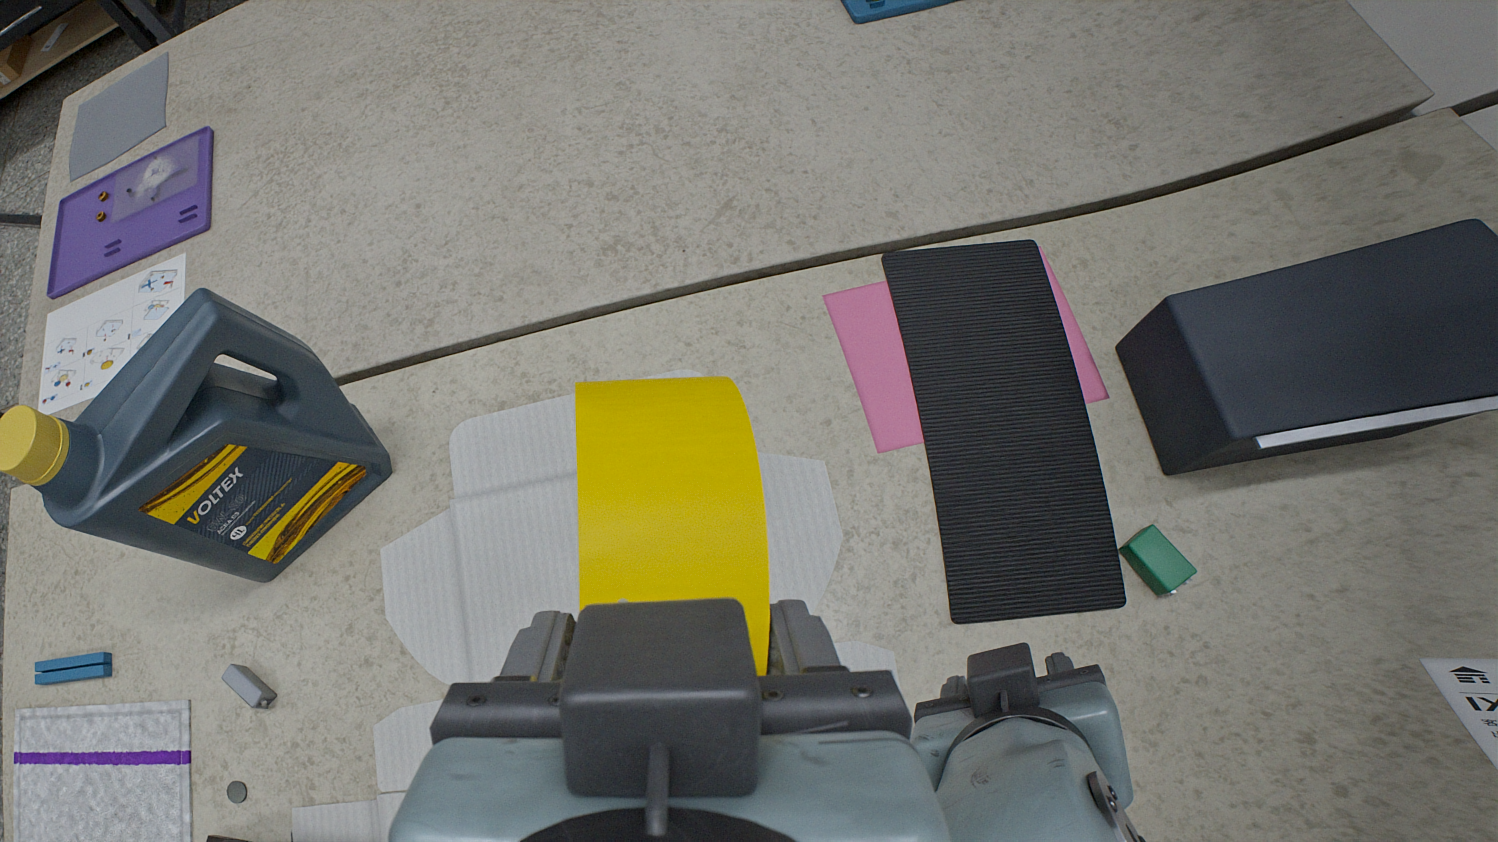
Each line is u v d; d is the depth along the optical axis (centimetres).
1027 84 51.1
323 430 58.6
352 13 84.3
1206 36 46.5
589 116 67.8
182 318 46.6
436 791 13.6
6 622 83.0
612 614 14.1
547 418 62.6
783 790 11.5
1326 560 37.7
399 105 77.3
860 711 13.0
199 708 70.0
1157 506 42.1
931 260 52.0
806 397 54.7
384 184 75.4
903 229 53.8
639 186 64.1
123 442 48.4
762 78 61.4
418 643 62.7
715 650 12.1
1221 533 40.1
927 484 49.8
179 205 86.7
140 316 85.0
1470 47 42.8
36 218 227.3
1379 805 34.9
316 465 60.9
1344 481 38.2
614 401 21.7
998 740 24.9
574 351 63.2
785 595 52.3
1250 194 43.3
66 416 86.3
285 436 55.1
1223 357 36.6
